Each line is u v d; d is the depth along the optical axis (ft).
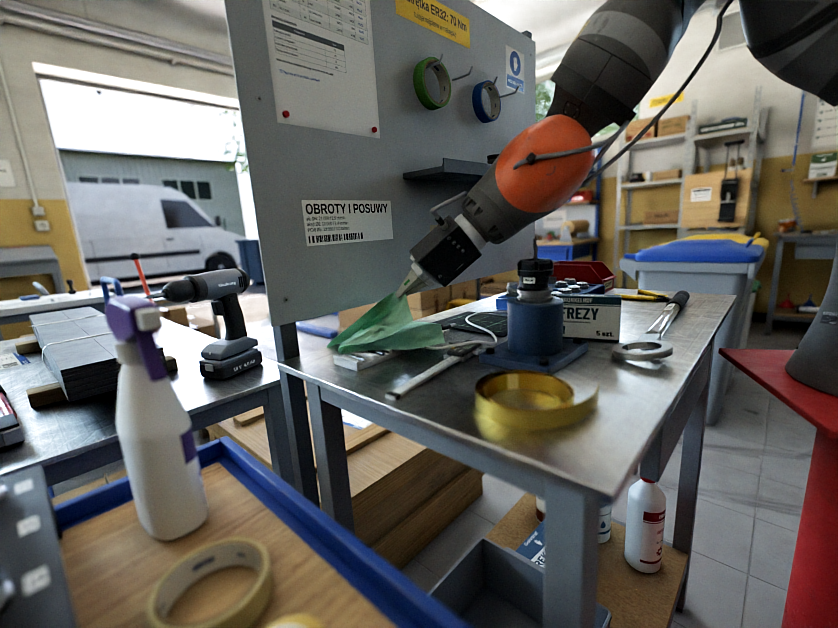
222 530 1.366
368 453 4.215
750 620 3.509
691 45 12.263
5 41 10.091
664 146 13.254
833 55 1.629
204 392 2.616
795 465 5.548
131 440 1.255
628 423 1.279
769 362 2.308
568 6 13.336
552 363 1.722
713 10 11.751
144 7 11.884
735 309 6.009
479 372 1.793
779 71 1.824
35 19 10.186
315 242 2.188
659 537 3.213
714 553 4.212
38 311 5.915
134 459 1.274
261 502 1.498
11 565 0.904
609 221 14.886
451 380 1.720
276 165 1.980
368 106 2.354
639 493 3.219
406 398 1.567
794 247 11.600
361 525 3.754
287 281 2.091
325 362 2.060
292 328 2.157
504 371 1.619
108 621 1.061
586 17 13.938
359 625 1.009
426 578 4.124
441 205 1.929
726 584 3.858
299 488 2.349
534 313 1.782
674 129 12.048
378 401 1.556
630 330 2.295
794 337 10.857
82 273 11.685
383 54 2.397
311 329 14.233
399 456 4.125
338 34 2.156
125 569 1.227
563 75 1.904
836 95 1.690
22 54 10.332
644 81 1.796
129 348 1.251
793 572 2.320
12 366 3.468
